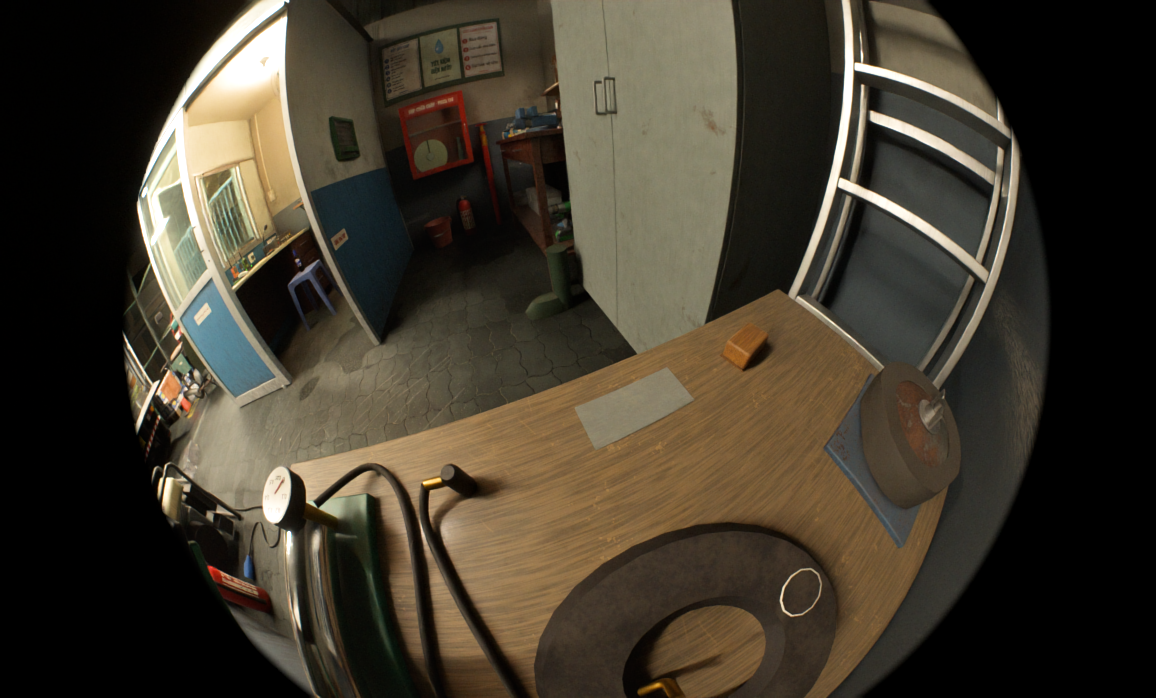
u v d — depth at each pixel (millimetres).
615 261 913
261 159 875
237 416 675
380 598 77
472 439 206
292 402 884
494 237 2317
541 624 91
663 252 636
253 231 1009
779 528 120
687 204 495
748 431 190
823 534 102
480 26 1321
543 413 226
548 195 1887
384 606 74
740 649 56
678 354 267
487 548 134
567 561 129
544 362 1100
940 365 162
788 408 198
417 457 188
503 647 74
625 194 701
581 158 874
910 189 238
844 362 222
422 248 2399
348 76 812
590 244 1082
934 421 70
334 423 827
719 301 545
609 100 576
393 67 1229
